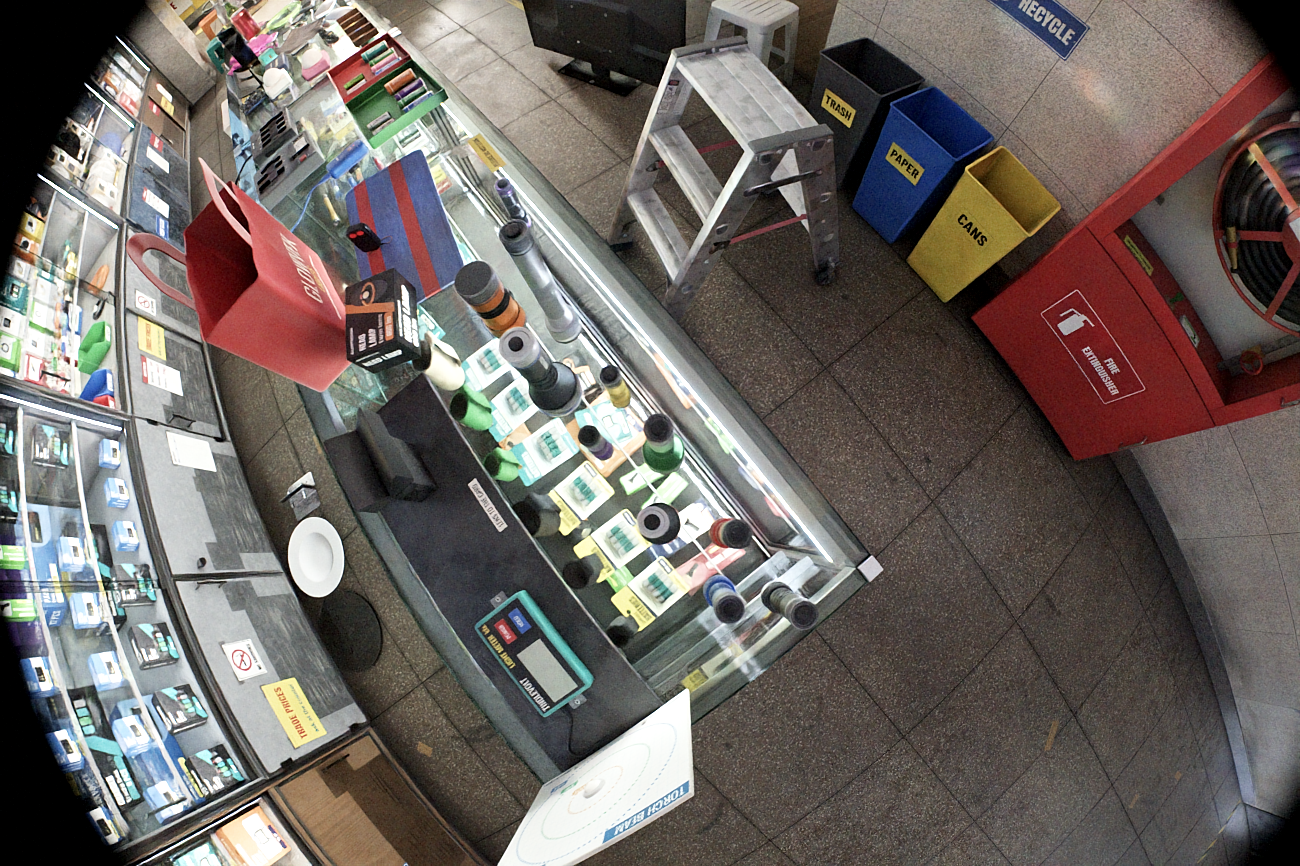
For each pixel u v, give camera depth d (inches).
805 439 59.88
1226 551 43.80
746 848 49.89
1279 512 32.49
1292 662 32.87
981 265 52.32
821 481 58.97
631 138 68.36
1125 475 59.10
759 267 64.14
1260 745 40.81
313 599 54.30
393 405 20.86
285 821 27.47
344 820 33.90
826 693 54.18
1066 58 30.15
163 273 50.76
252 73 25.53
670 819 50.65
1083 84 30.88
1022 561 57.43
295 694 40.27
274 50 27.38
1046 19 28.41
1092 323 42.56
